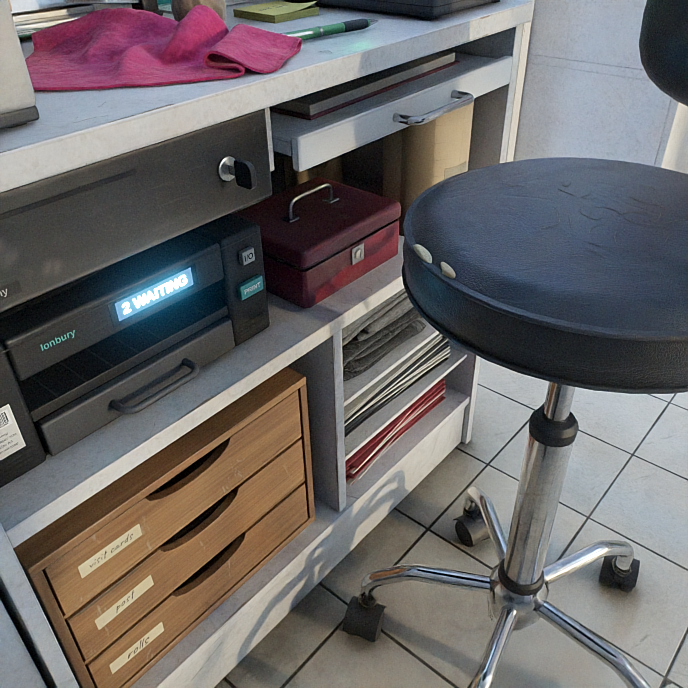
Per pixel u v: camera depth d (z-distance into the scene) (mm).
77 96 550
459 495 1242
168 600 833
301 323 830
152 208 556
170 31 659
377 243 919
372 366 1050
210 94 550
